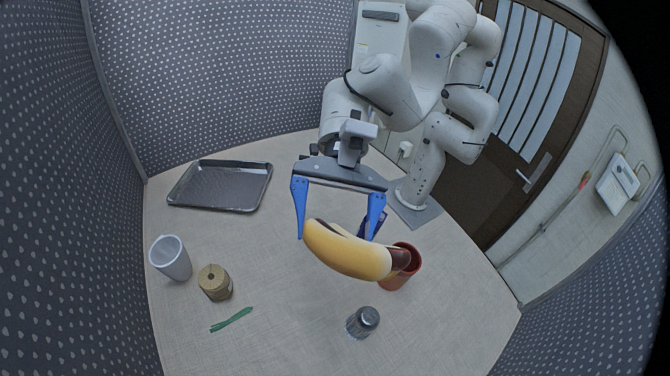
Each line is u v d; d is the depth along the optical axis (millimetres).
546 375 133
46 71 122
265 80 669
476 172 1026
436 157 473
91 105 325
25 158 121
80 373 141
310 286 486
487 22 148
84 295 220
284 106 793
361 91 241
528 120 550
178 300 454
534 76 376
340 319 439
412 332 412
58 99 183
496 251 1028
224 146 815
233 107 702
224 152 819
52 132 182
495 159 854
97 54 291
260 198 617
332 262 223
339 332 422
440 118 406
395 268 182
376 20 863
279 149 826
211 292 408
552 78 279
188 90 570
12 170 97
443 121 402
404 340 403
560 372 103
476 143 353
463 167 1108
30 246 128
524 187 724
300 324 433
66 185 229
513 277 919
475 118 330
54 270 167
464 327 404
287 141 867
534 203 682
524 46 318
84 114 293
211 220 600
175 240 443
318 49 635
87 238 273
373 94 238
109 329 250
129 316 331
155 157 689
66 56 168
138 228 546
